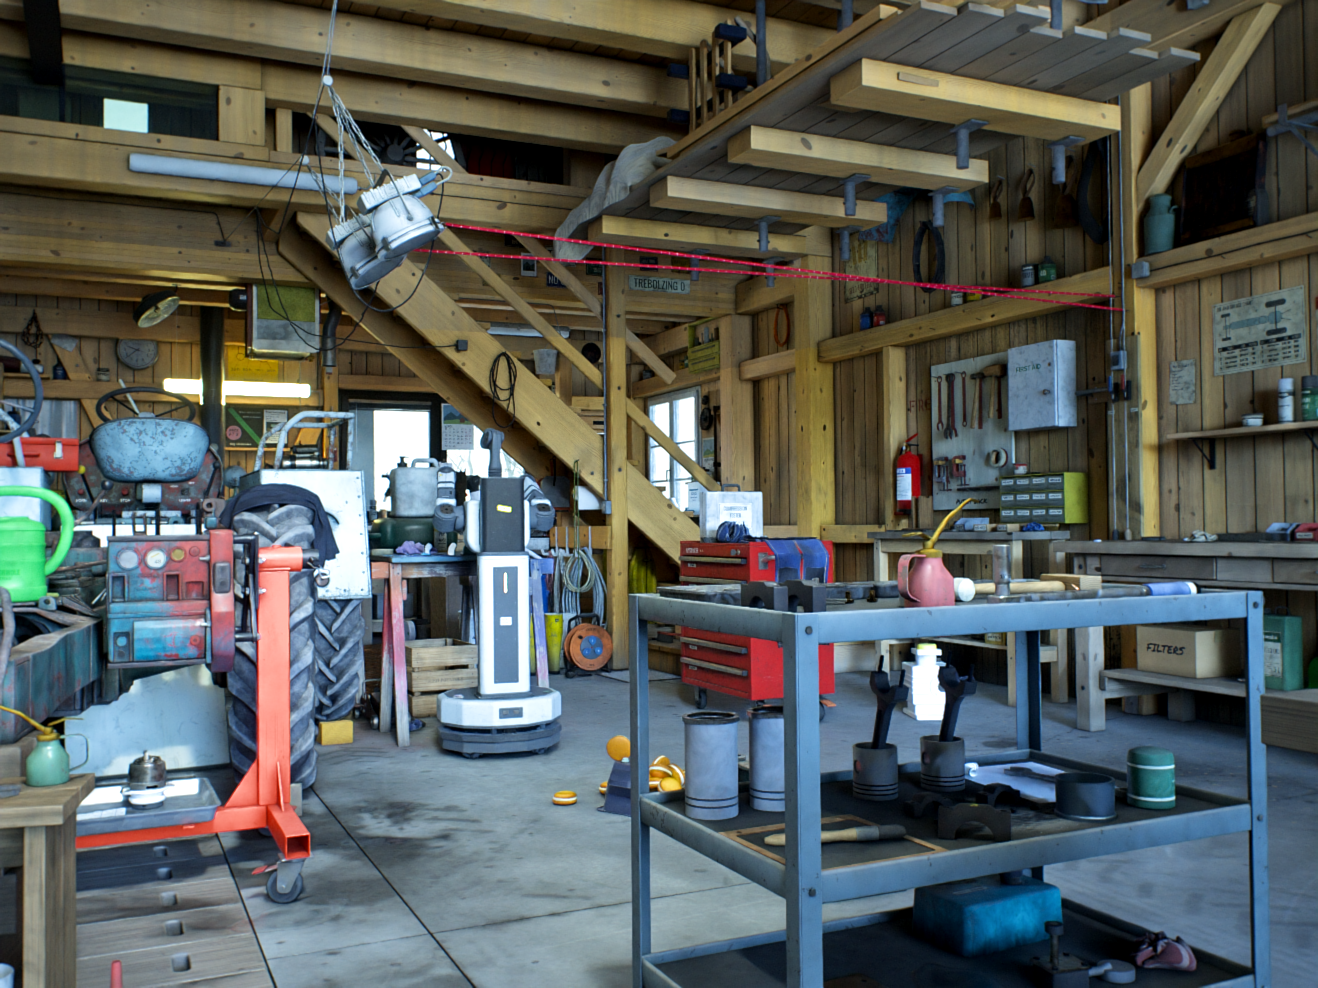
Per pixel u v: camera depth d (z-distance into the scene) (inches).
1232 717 217.08
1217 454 220.05
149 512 214.59
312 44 248.84
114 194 296.91
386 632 216.60
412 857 136.03
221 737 188.72
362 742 209.15
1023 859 69.01
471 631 304.57
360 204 188.28
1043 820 76.39
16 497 191.23
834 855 68.88
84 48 255.26
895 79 162.26
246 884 126.39
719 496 243.98
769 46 255.92
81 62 254.94
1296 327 205.36
